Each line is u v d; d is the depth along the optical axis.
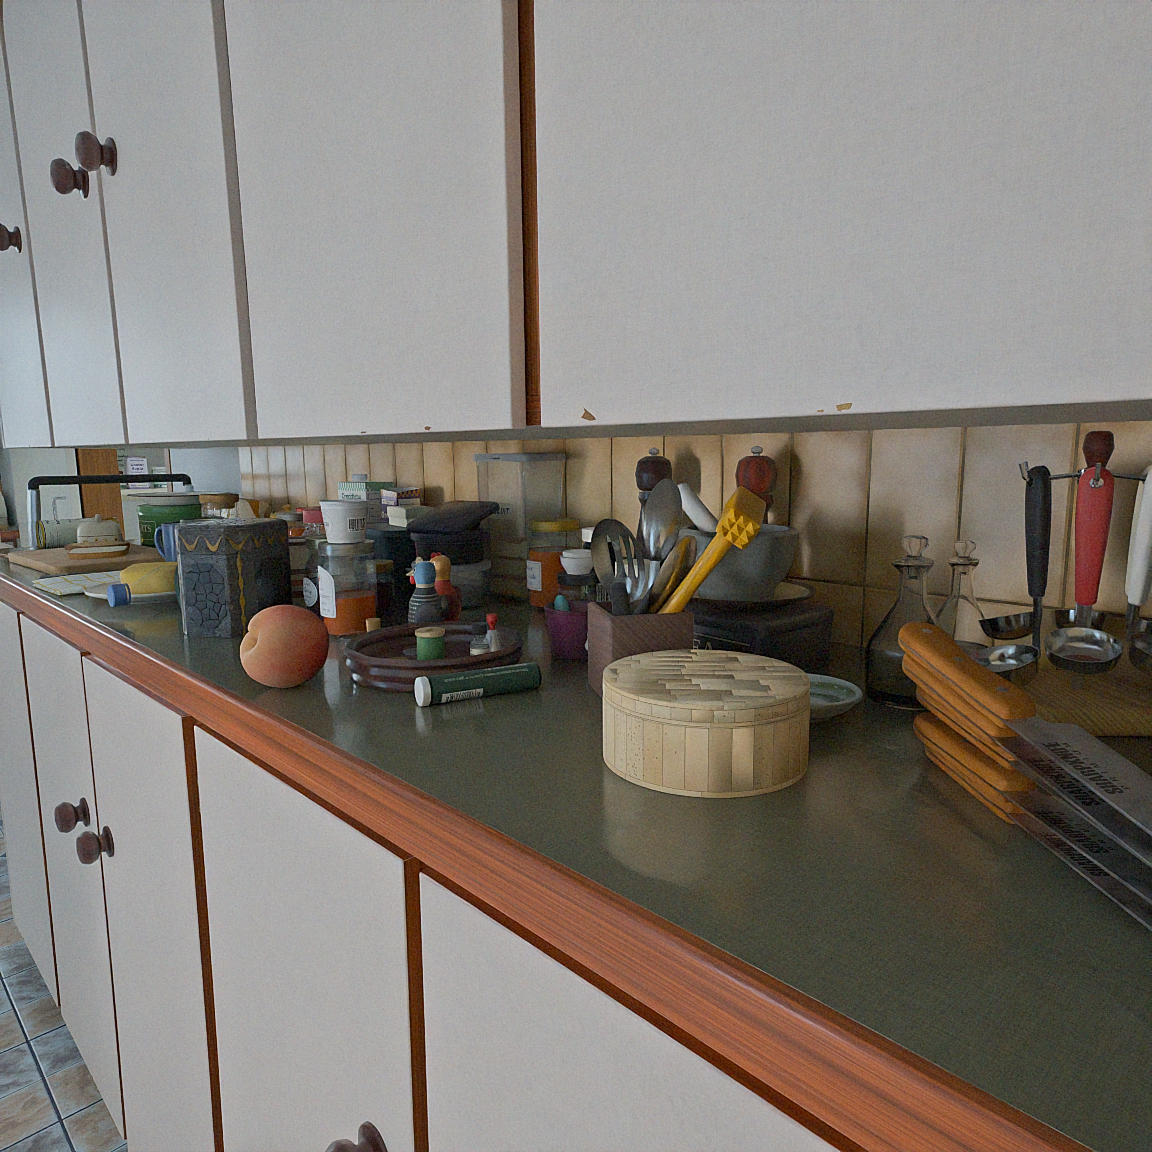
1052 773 0.444
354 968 0.703
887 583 0.908
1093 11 0.325
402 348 0.701
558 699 0.746
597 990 0.473
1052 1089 0.293
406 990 0.640
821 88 0.406
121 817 1.223
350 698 0.756
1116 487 0.743
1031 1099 0.288
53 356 1.551
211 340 1.000
